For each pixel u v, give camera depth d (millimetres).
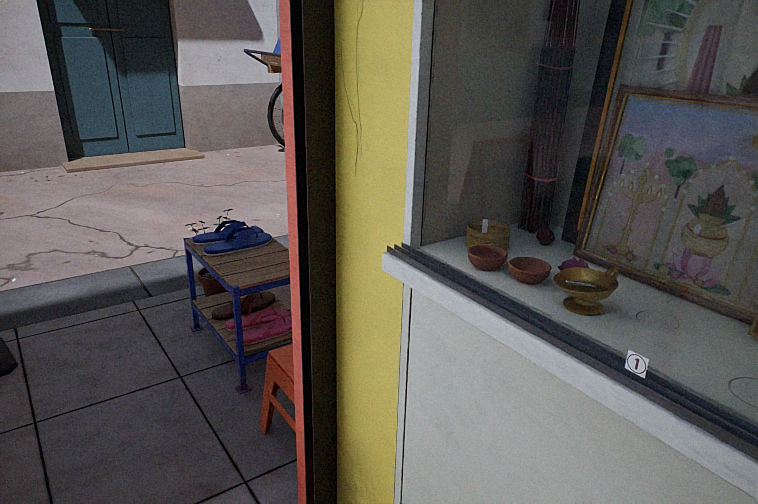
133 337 2312
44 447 1730
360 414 1092
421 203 824
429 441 908
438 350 838
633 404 531
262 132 5659
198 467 1662
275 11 5343
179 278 2835
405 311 890
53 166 4739
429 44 741
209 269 2025
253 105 5517
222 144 5471
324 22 885
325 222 1008
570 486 674
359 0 829
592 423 628
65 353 2197
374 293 959
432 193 824
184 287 2744
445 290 729
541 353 613
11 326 2379
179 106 5253
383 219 891
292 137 1096
